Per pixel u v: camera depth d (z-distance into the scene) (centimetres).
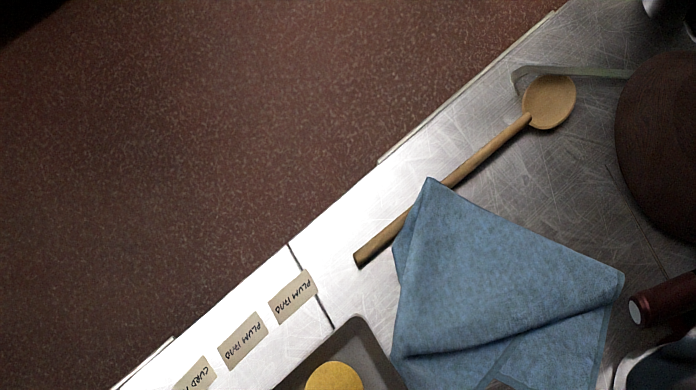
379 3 180.2
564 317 65.7
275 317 66.1
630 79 71.9
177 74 173.2
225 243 161.0
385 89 173.2
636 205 70.2
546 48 75.1
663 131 66.6
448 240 67.5
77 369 152.2
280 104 171.4
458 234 67.7
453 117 72.6
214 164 166.5
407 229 67.1
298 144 168.5
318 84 173.2
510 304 64.8
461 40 177.6
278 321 66.0
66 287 157.3
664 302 61.4
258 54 175.2
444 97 172.9
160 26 176.9
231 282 158.4
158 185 164.7
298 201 164.3
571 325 66.0
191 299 157.1
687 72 67.8
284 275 67.4
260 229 162.2
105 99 170.8
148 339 154.4
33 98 170.5
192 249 160.5
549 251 67.1
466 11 180.1
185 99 171.3
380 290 67.1
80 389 151.0
